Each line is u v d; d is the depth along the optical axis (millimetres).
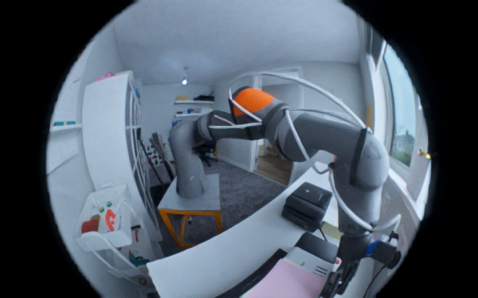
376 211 80
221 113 476
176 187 703
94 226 163
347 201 136
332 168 195
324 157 1372
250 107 314
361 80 594
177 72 1704
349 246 96
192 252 245
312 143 191
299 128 223
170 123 2680
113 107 373
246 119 362
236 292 129
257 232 333
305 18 276
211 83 2798
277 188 1952
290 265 154
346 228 118
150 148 2468
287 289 103
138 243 440
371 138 98
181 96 2448
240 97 333
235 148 2786
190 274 177
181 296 109
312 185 423
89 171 313
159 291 98
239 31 695
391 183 173
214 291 143
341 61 681
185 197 668
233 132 477
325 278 97
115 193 433
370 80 342
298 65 1224
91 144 305
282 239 298
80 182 197
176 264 195
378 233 144
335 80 913
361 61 368
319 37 467
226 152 3087
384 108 310
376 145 89
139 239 473
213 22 509
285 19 384
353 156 114
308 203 318
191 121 618
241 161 2722
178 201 623
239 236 318
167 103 2435
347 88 825
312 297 68
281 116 264
